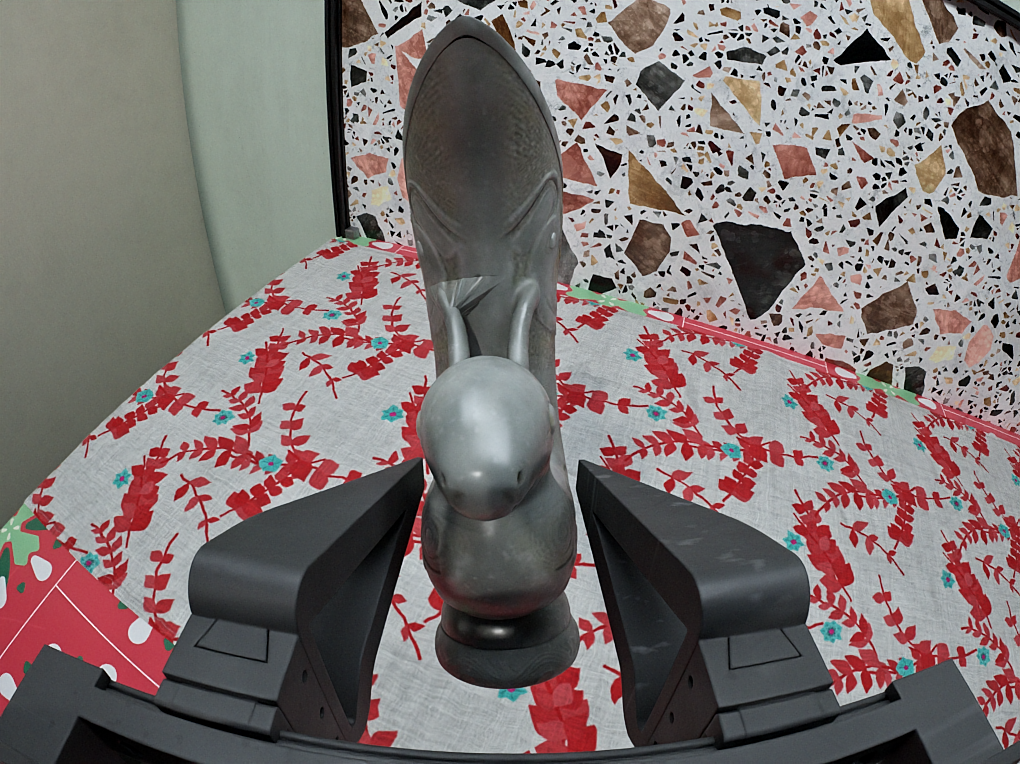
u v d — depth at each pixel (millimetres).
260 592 66
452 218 131
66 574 347
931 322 582
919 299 574
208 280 1131
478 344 148
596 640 376
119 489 433
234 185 959
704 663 63
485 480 91
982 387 589
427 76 105
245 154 900
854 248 582
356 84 703
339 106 729
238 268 1105
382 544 117
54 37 511
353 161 792
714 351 686
